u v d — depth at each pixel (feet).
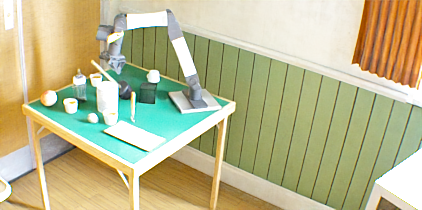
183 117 6.905
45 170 9.000
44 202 7.672
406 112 6.611
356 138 7.284
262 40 7.727
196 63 8.697
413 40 5.886
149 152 5.978
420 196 4.637
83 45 9.022
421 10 5.679
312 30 7.127
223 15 8.002
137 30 9.289
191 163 9.626
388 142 6.957
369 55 6.408
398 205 4.656
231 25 7.980
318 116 7.572
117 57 6.690
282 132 8.106
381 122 6.923
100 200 8.377
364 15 6.392
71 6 8.376
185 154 9.635
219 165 7.985
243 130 8.597
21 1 7.310
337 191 7.834
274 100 7.976
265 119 8.223
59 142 9.296
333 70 7.073
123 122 6.532
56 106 6.849
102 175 9.092
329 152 7.676
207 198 8.762
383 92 6.686
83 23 8.811
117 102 6.880
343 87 7.127
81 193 8.492
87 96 7.242
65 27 8.432
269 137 8.305
